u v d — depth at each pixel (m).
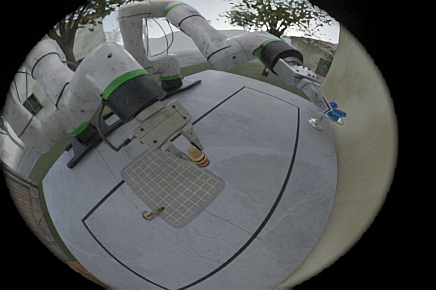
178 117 0.208
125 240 0.179
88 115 0.183
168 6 0.135
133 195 0.287
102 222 0.206
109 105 0.143
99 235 0.167
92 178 0.311
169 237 0.206
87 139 0.383
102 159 0.369
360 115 0.209
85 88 0.120
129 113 0.146
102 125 0.456
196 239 0.204
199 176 0.328
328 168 0.297
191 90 0.695
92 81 0.110
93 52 0.082
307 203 0.230
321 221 0.161
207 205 0.270
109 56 0.098
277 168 0.332
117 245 0.158
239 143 0.407
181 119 0.211
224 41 0.206
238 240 0.194
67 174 0.304
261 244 0.172
